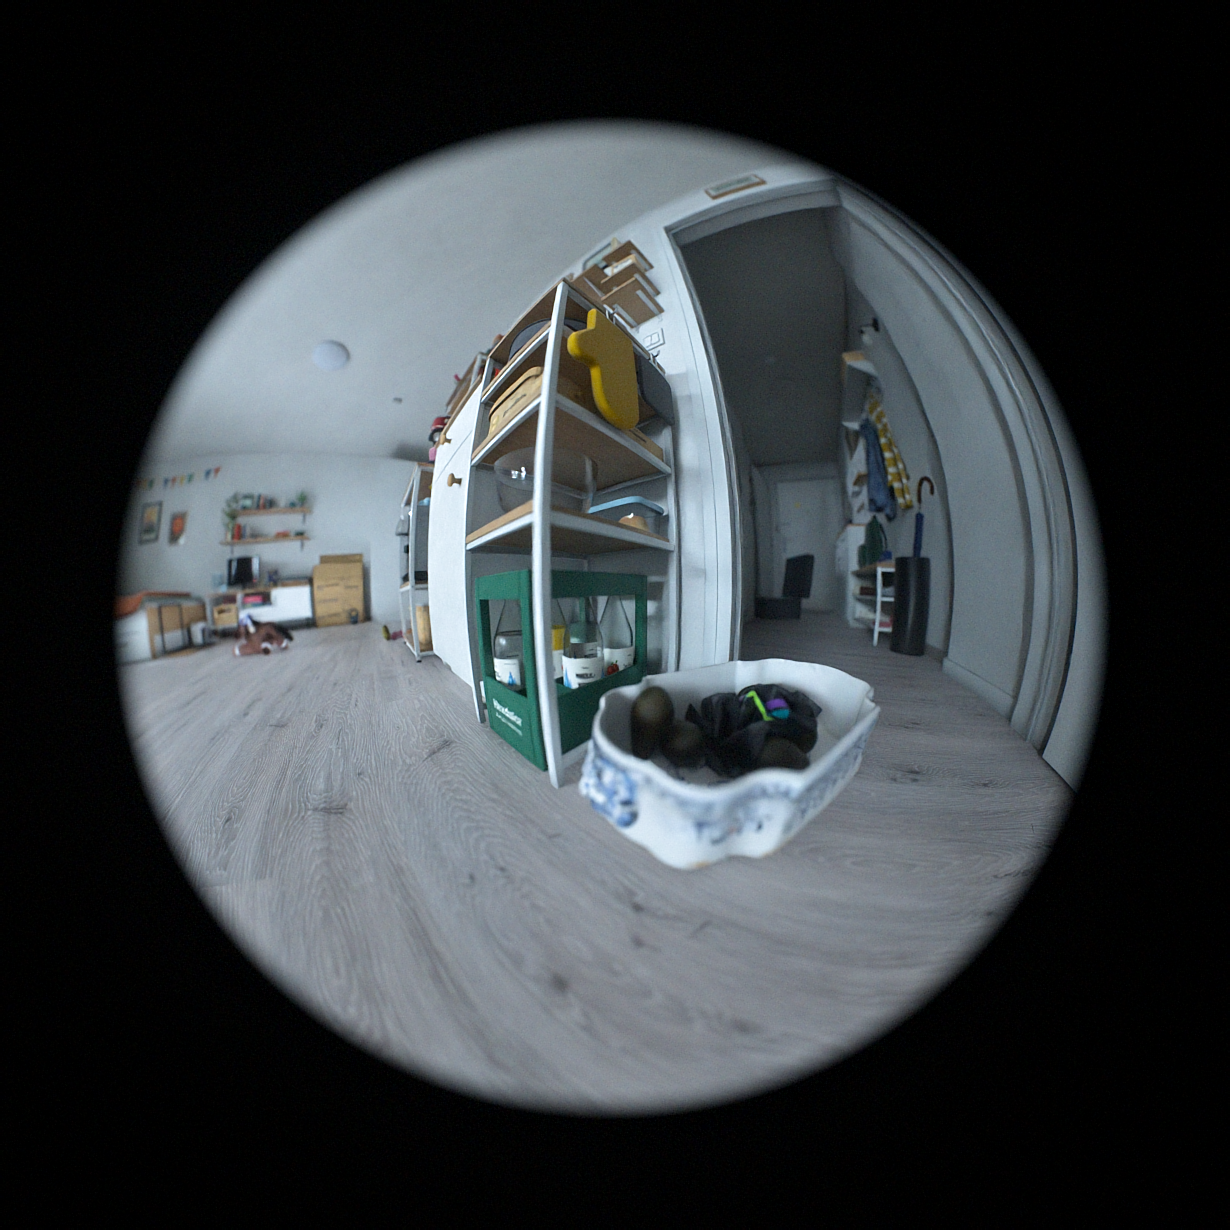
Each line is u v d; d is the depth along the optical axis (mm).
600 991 68
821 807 184
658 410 440
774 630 1619
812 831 194
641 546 592
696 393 476
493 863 188
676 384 513
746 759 265
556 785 325
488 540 393
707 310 975
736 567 531
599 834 246
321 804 171
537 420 340
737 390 1825
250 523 1122
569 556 679
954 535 414
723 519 496
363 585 2458
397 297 522
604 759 223
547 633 304
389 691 605
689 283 409
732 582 507
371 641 1303
